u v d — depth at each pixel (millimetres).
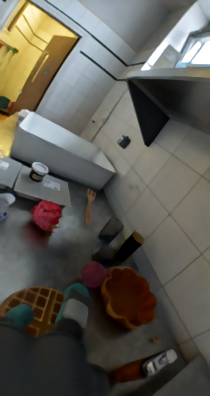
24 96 2031
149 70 481
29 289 261
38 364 54
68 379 50
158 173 740
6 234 362
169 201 632
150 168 795
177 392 176
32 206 515
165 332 373
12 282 275
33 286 273
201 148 608
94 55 1629
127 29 1584
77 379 52
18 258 333
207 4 1132
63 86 1692
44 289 283
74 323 88
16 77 3279
